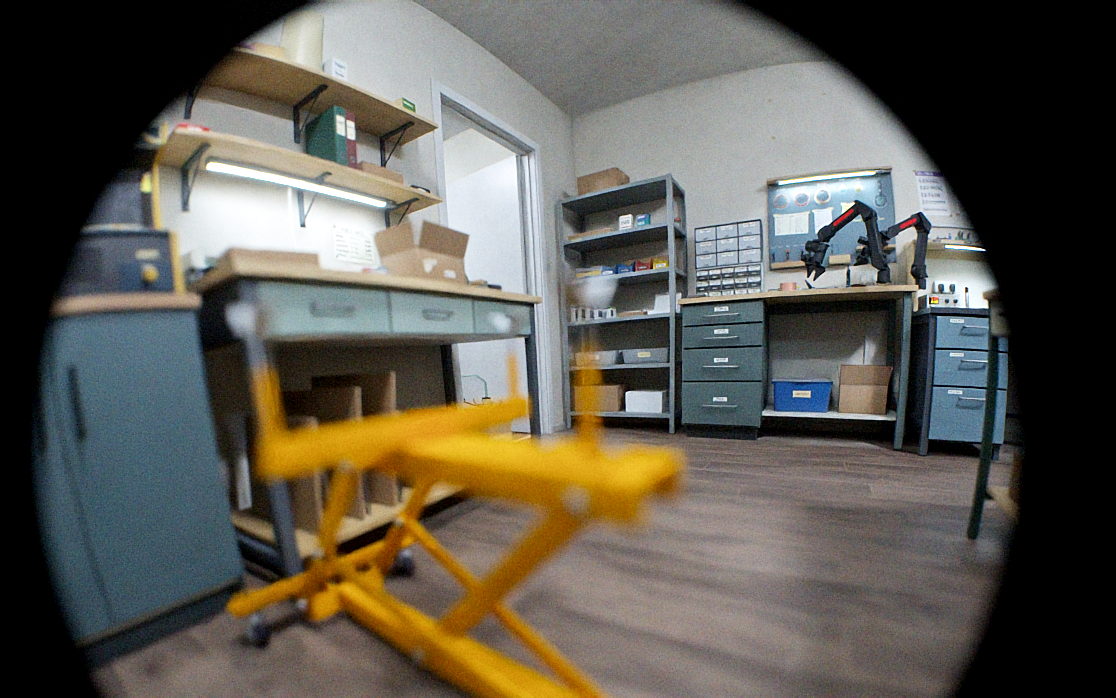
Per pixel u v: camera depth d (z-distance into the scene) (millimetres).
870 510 1445
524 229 3077
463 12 2021
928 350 1938
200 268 1150
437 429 698
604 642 892
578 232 3513
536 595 1089
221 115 1276
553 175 3140
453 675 753
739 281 2808
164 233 873
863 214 1922
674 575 1141
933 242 2054
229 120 1305
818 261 2187
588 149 3307
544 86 2840
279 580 1223
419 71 1990
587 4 1994
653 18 2099
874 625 840
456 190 3348
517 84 2681
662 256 3037
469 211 3308
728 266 2826
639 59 2527
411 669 839
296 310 1033
